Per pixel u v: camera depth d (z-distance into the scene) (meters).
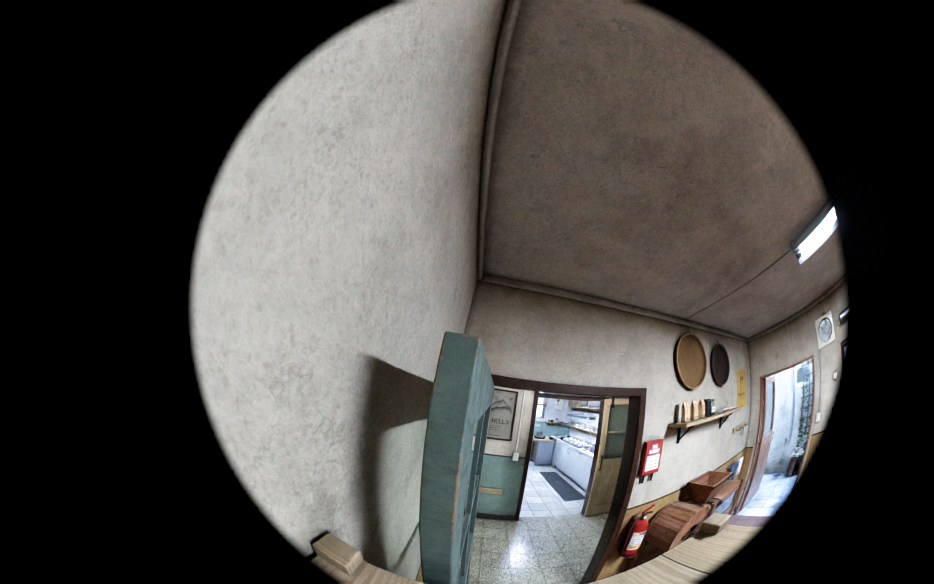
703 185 0.507
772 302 0.920
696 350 1.475
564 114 0.452
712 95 0.168
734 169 0.363
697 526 0.447
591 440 4.483
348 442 0.167
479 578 0.637
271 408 0.061
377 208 0.191
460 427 0.170
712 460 1.055
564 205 0.809
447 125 0.273
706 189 0.515
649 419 1.190
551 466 4.902
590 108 0.412
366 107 0.091
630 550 0.583
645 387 1.281
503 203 0.844
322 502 0.074
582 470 3.435
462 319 1.070
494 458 2.351
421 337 0.462
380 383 0.272
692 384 1.337
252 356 0.051
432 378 0.612
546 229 0.957
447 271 0.595
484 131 0.506
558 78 0.335
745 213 0.493
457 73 0.190
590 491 2.246
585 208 0.802
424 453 0.155
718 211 0.572
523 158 0.633
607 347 1.354
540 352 1.272
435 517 0.124
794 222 0.290
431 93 0.171
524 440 2.515
